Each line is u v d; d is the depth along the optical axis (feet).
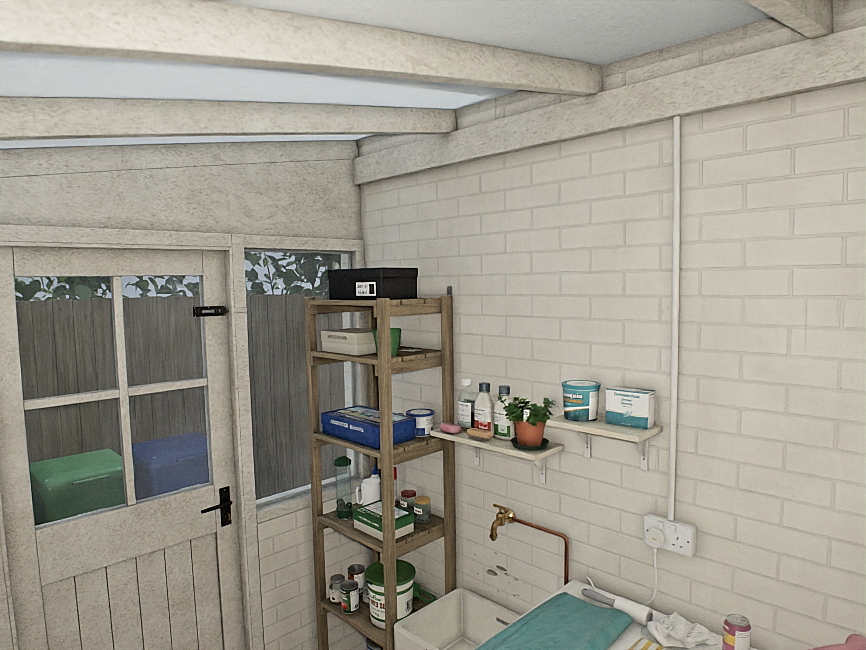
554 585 6.496
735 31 4.756
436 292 7.538
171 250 6.672
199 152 6.815
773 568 4.826
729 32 4.791
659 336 5.437
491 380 6.969
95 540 6.205
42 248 5.744
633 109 5.331
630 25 4.346
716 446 5.119
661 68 5.237
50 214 5.745
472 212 7.002
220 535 7.246
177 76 4.062
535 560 6.668
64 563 5.991
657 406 5.496
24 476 5.707
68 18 2.424
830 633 4.530
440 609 7.142
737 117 4.801
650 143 5.364
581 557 6.216
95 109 4.258
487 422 6.686
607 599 5.593
